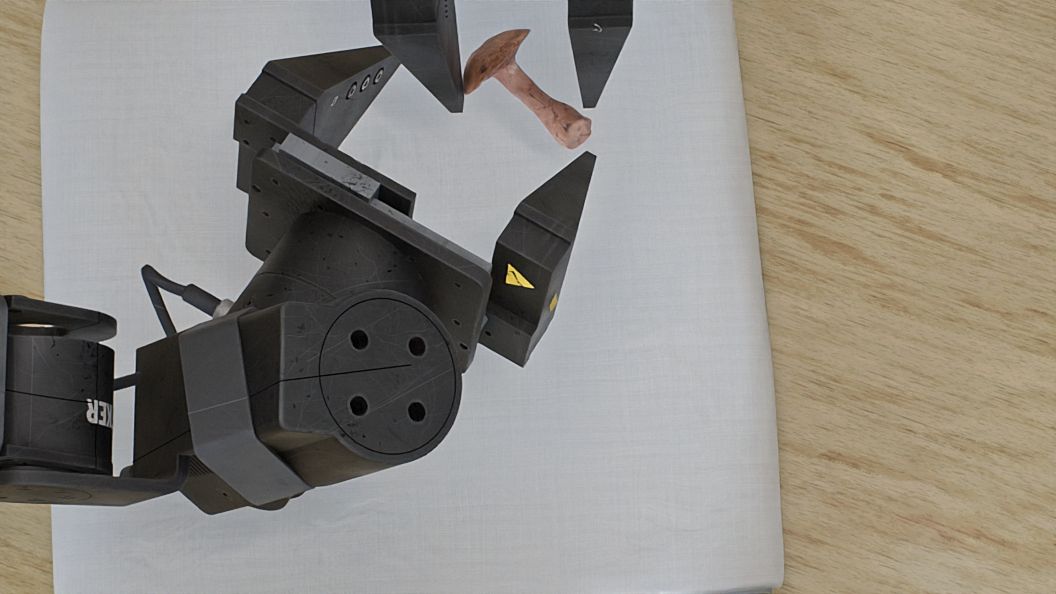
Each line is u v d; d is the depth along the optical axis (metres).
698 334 1.159
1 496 0.962
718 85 1.176
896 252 1.193
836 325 1.186
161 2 1.192
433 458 1.157
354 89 1.079
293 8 1.194
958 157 1.202
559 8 1.194
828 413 1.178
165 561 1.140
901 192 1.199
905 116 1.206
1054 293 1.188
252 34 1.192
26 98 1.211
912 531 1.167
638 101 1.180
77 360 0.944
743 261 1.164
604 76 1.093
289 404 0.904
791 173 1.201
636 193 1.172
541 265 1.019
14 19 1.219
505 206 1.181
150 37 1.188
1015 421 1.177
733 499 1.145
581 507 1.150
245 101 1.031
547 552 1.146
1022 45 1.212
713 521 1.143
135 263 1.170
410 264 1.022
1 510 1.172
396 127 1.190
